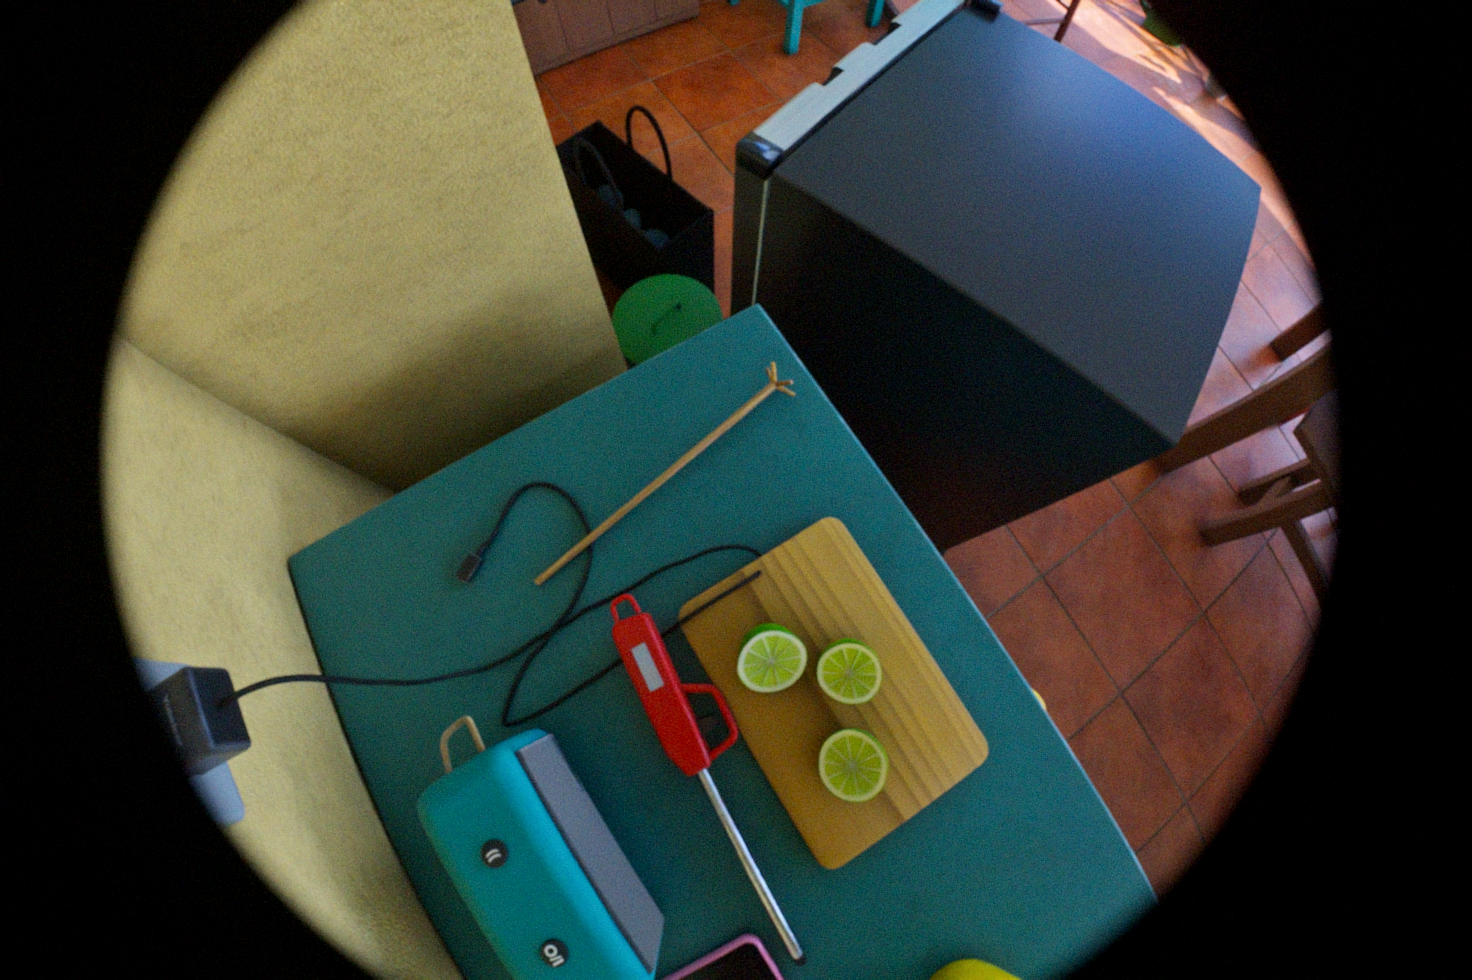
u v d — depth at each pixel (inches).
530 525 16.10
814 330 30.55
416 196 14.67
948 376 25.73
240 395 16.51
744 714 13.98
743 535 16.03
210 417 15.22
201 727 6.69
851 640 13.58
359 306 16.66
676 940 12.58
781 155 23.42
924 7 27.35
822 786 13.42
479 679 14.67
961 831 13.42
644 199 53.47
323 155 12.13
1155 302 21.15
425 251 16.43
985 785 13.79
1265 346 57.75
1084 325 20.69
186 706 6.75
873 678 13.34
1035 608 48.11
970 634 15.11
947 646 15.01
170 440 12.88
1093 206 22.80
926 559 15.81
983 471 29.78
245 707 11.20
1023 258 21.71
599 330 25.17
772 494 16.44
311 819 11.16
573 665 14.83
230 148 10.44
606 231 50.67
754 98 69.11
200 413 14.78
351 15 9.78
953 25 27.07
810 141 23.72
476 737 11.78
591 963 9.59
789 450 16.90
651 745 14.18
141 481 11.08
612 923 10.14
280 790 10.78
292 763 11.67
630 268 52.64
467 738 14.16
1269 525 42.12
